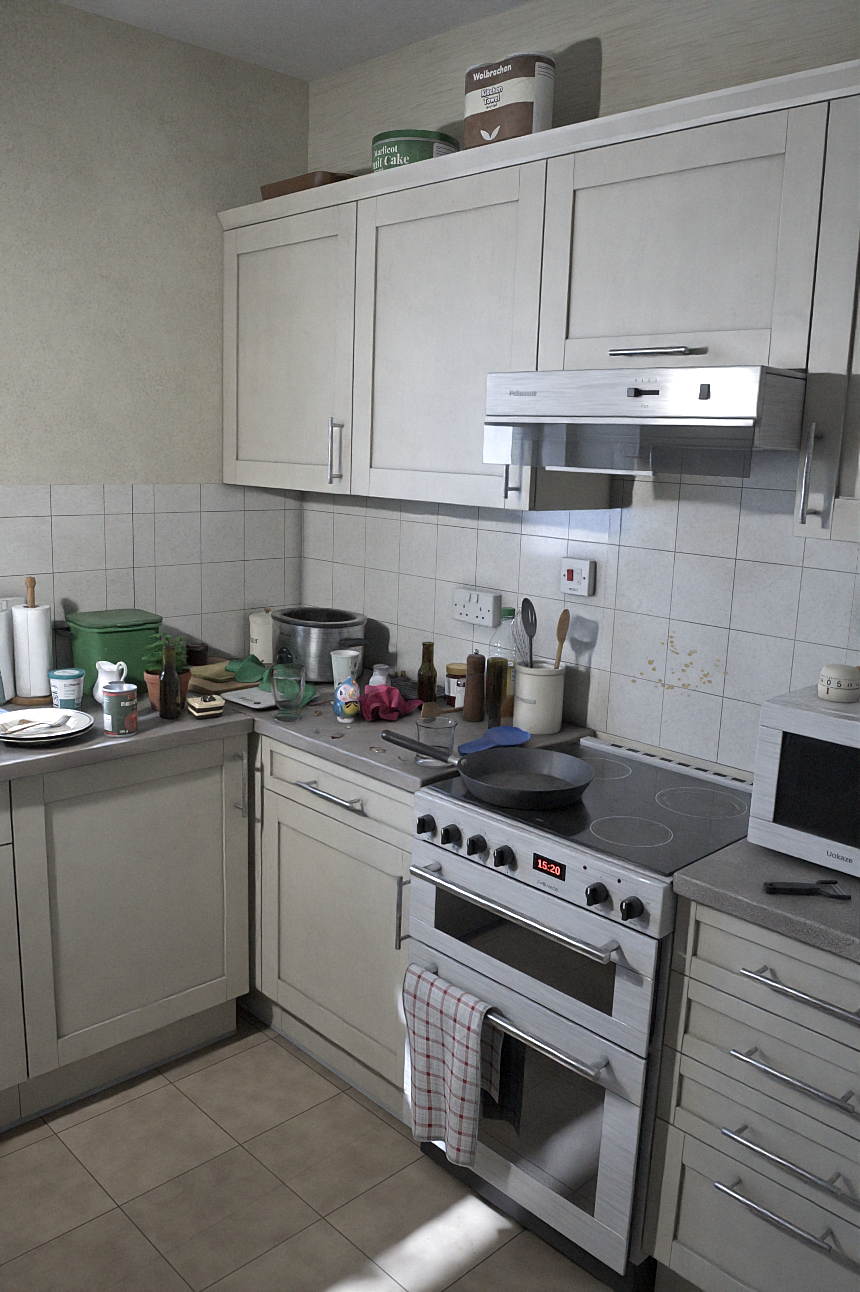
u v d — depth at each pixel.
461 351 2.279
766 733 1.714
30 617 2.507
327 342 2.610
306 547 3.238
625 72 2.223
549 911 1.836
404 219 2.350
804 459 1.726
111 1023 2.380
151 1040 2.547
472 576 2.728
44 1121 2.338
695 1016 1.696
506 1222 2.085
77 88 2.522
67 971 2.286
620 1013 1.743
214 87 2.782
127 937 2.383
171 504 2.905
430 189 2.280
